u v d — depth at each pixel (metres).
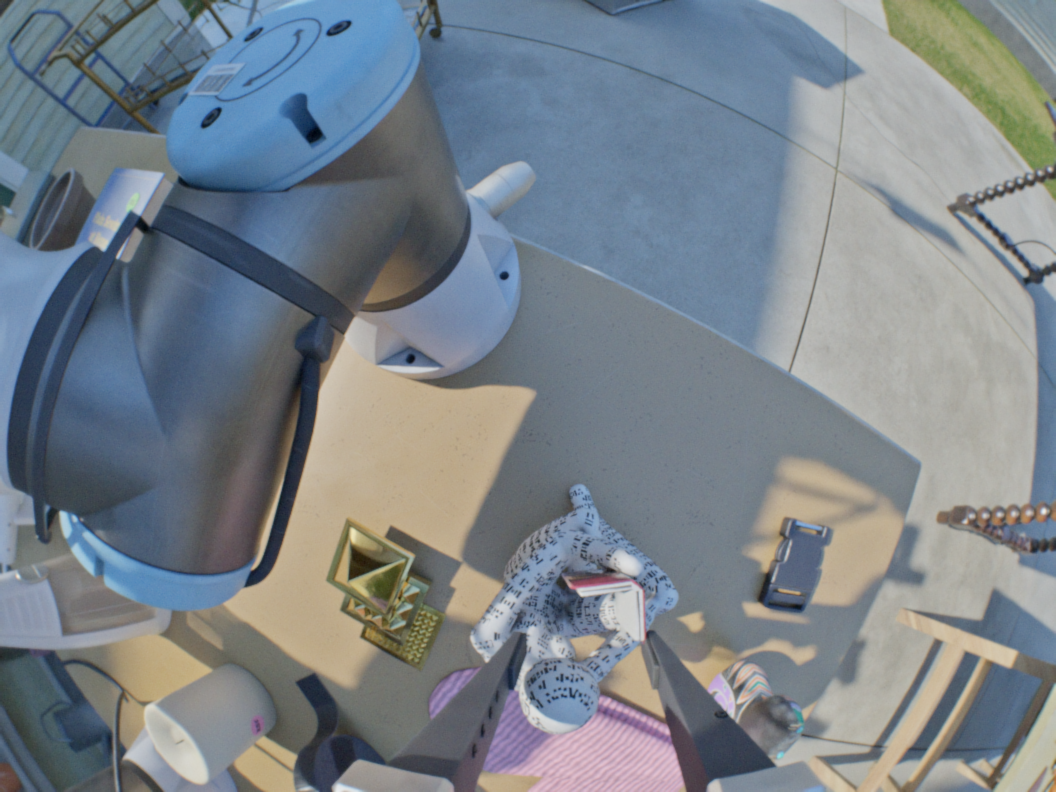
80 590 0.182
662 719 0.242
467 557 0.263
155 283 0.084
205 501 0.100
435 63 1.187
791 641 0.244
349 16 0.081
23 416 0.053
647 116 1.117
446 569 0.263
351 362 0.282
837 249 1.039
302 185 0.098
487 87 1.157
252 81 0.080
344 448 0.275
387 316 0.205
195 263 0.087
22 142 0.640
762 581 0.252
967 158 1.079
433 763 0.064
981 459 0.929
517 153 1.113
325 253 0.111
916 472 0.253
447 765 0.064
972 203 0.901
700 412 0.268
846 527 0.252
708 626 0.250
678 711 0.085
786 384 0.267
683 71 1.142
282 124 0.078
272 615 0.262
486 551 0.263
